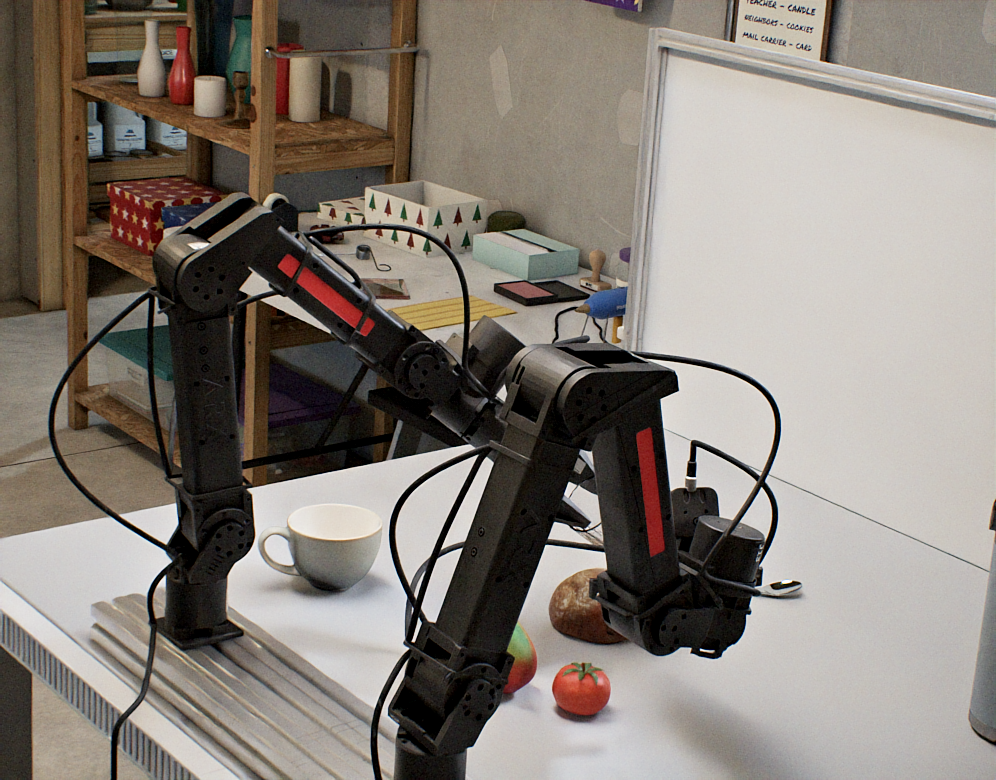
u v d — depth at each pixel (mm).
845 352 2499
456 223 3886
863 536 2450
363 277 3692
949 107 2289
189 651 1943
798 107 2502
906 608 2249
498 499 1636
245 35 4500
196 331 1862
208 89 4347
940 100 2303
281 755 1760
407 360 1969
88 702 1972
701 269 2686
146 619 2006
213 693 1862
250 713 1843
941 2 3095
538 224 3977
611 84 3740
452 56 4127
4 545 2264
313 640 2075
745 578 1784
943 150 2330
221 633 1969
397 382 1971
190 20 4973
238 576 2219
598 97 3775
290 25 4612
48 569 2208
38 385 5288
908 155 2373
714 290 2672
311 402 4486
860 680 2065
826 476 2556
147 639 1963
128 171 6216
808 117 2491
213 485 1919
